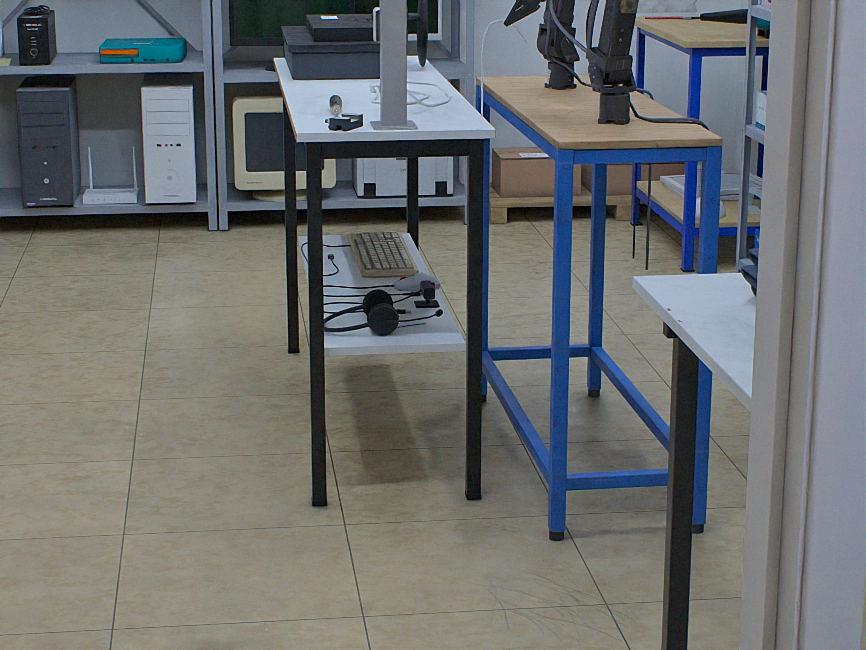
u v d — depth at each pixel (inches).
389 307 148.61
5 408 173.29
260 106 246.93
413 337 148.74
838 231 56.11
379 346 146.31
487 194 169.75
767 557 61.23
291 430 166.90
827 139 55.74
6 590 131.49
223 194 249.93
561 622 126.16
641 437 164.99
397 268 169.39
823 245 56.59
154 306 210.89
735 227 227.05
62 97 242.89
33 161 244.68
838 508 58.54
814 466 58.23
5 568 135.44
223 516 145.80
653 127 138.71
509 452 160.96
